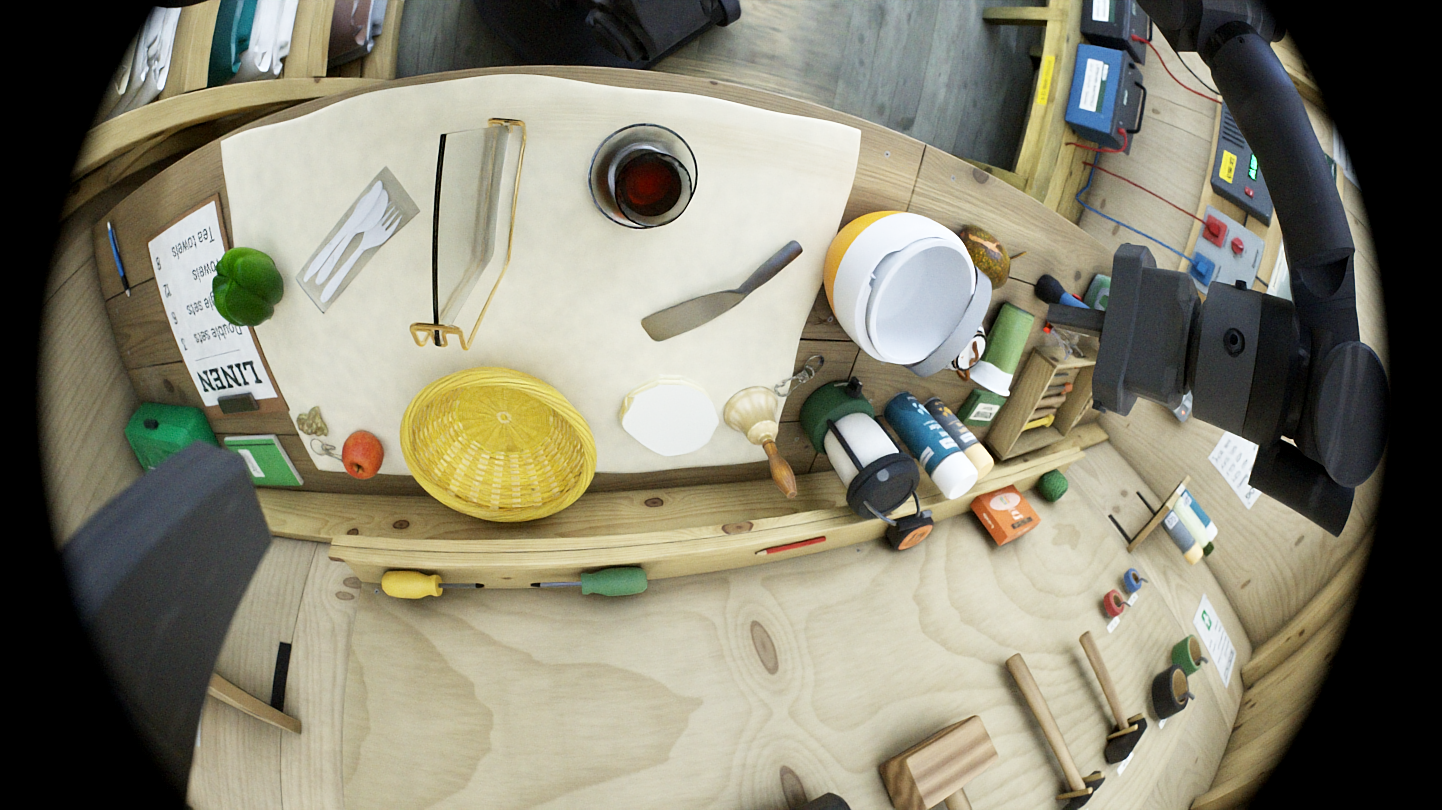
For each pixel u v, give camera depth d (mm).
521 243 374
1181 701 240
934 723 375
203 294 231
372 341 377
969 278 388
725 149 370
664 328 469
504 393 470
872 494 476
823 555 595
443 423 452
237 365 305
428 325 210
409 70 722
